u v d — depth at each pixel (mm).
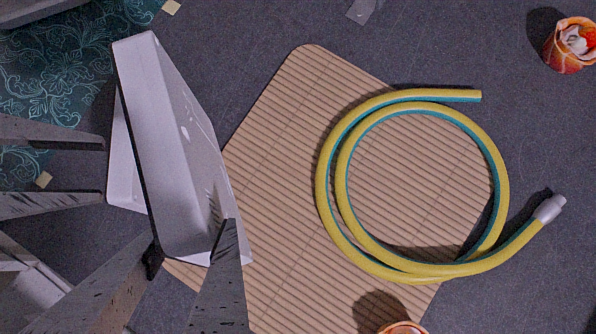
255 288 386
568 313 375
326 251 391
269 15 445
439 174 402
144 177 167
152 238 171
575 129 409
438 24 436
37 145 202
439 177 401
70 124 426
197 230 160
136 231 403
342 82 424
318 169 395
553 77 421
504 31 432
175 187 165
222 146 417
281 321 379
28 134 199
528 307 378
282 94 423
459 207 395
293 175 406
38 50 445
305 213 398
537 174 402
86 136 207
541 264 385
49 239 404
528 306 378
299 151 411
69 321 122
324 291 383
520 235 375
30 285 1066
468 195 397
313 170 406
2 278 1290
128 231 403
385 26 438
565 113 413
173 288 391
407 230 392
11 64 442
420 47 432
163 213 162
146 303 389
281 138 414
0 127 196
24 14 398
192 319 123
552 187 399
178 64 437
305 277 386
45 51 444
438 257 386
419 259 386
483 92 420
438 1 442
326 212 386
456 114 400
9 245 1310
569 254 386
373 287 383
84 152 421
